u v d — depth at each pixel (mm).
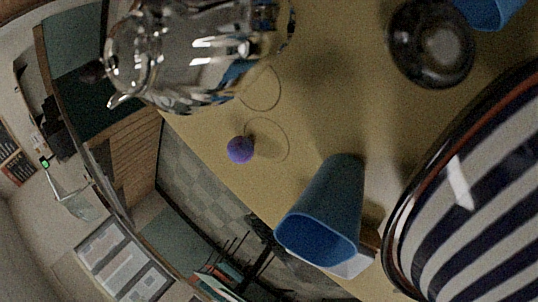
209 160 348
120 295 1888
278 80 201
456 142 78
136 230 2528
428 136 148
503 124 57
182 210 3086
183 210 3053
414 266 122
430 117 140
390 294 301
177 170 2300
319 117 200
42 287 971
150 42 83
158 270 2437
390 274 159
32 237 1327
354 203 150
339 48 154
